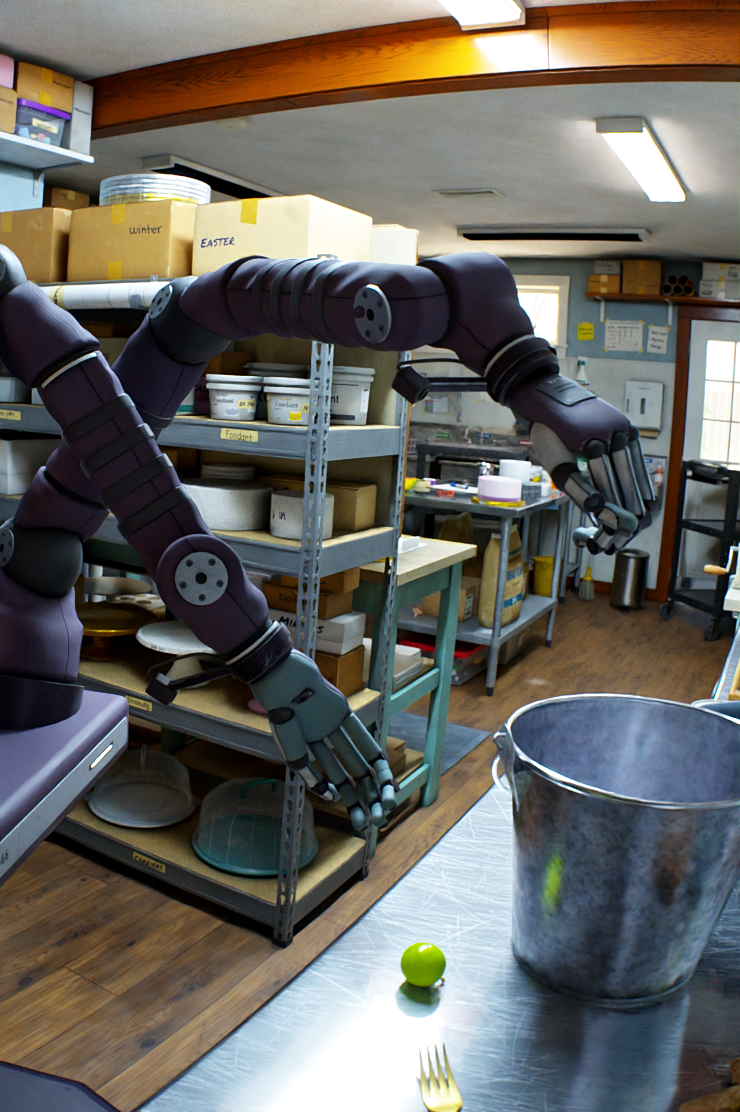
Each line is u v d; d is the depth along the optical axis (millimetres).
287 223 2081
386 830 2829
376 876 2536
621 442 636
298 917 2208
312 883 2280
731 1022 584
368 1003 658
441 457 5943
